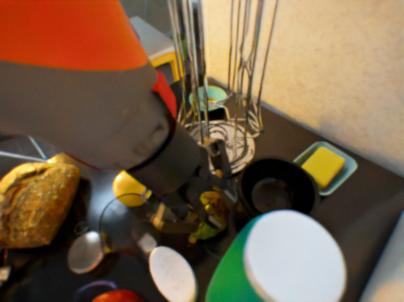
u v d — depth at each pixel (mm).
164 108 168
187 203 248
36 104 116
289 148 466
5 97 109
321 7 355
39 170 392
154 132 167
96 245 339
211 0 505
